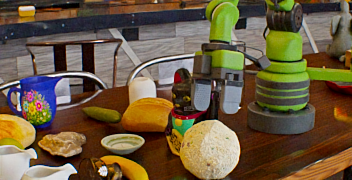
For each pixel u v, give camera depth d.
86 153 1.070
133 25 2.786
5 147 0.834
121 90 1.642
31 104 1.205
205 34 3.469
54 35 2.742
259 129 1.214
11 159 0.788
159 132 1.216
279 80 1.183
